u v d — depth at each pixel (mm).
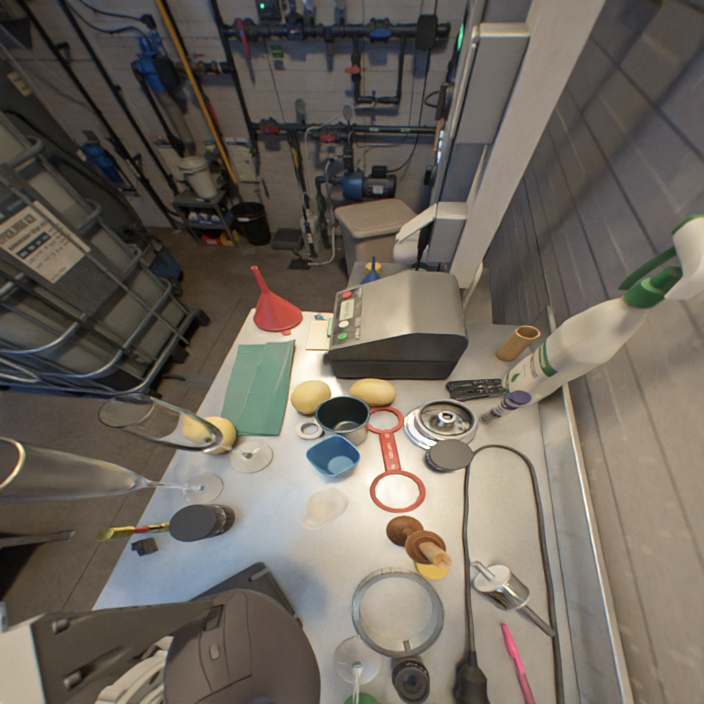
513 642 295
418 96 1395
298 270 1996
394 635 308
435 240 395
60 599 1056
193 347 1657
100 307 1113
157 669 188
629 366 318
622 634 275
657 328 292
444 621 313
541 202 616
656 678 239
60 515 1204
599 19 505
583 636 288
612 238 380
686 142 295
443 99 339
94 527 1178
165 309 1424
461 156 357
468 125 274
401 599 323
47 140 1362
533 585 328
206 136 1646
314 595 327
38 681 89
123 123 1651
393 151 1623
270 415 436
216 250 2128
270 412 439
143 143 1739
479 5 248
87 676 100
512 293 693
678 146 303
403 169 1704
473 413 388
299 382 474
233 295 1876
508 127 266
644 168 345
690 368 253
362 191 1670
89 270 1023
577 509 325
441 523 363
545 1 200
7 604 1051
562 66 227
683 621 227
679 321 270
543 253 568
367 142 1594
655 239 312
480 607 319
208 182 1790
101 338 1137
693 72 300
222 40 1248
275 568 340
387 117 1483
